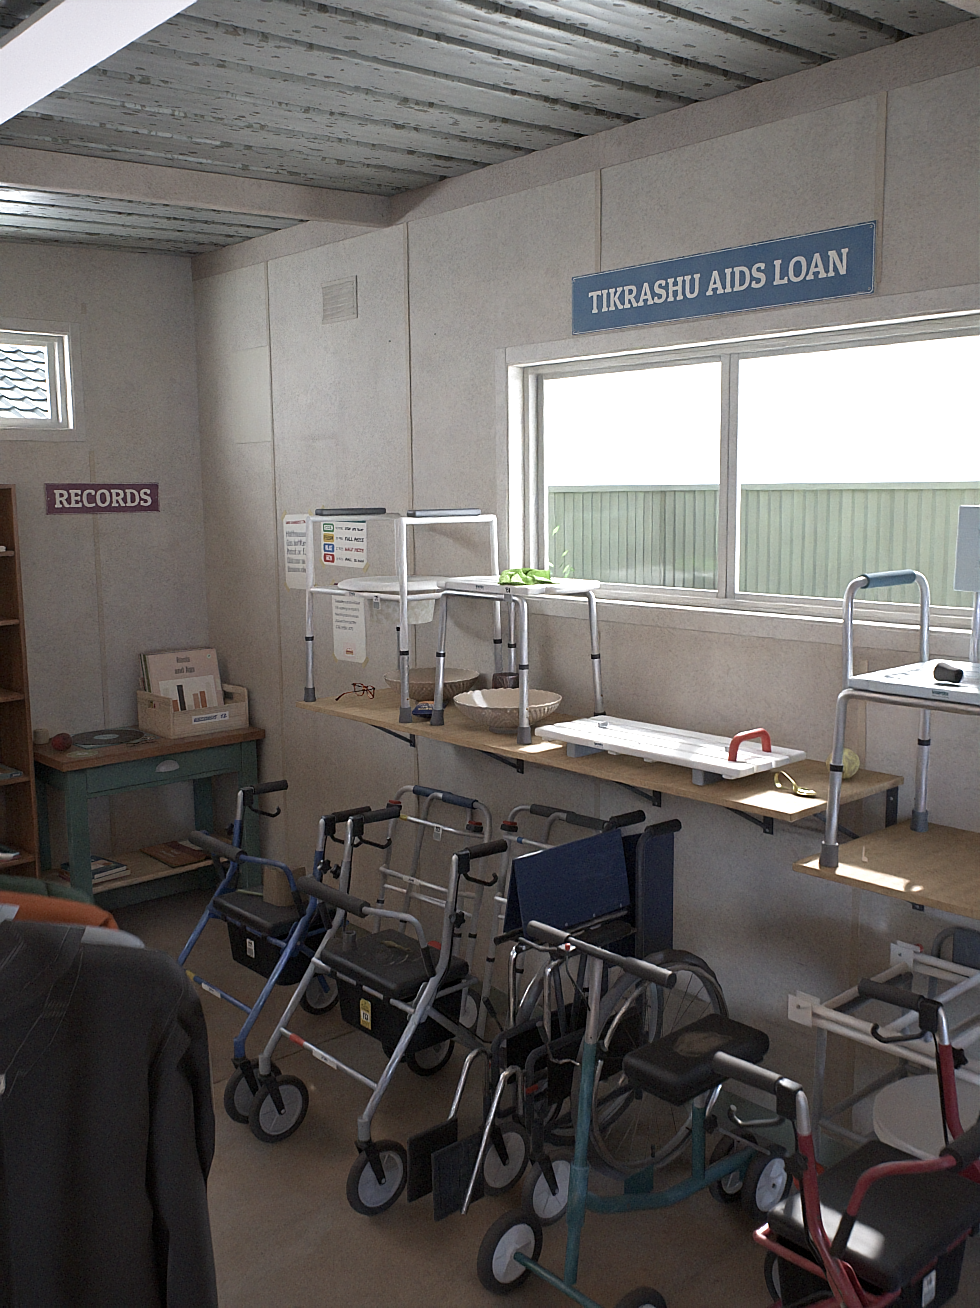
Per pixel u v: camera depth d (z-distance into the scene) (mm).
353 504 4494
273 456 4863
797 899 3190
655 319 3330
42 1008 1051
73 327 4869
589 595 3485
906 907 2952
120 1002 1104
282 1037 3999
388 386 4264
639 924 3121
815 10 2517
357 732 4629
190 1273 1156
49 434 4847
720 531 3373
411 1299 2697
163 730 4960
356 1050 3901
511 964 2997
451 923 3046
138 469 5123
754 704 3229
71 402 4899
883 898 2997
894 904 2976
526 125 3337
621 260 3411
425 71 2842
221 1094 3625
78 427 4924
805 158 2944
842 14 2570
